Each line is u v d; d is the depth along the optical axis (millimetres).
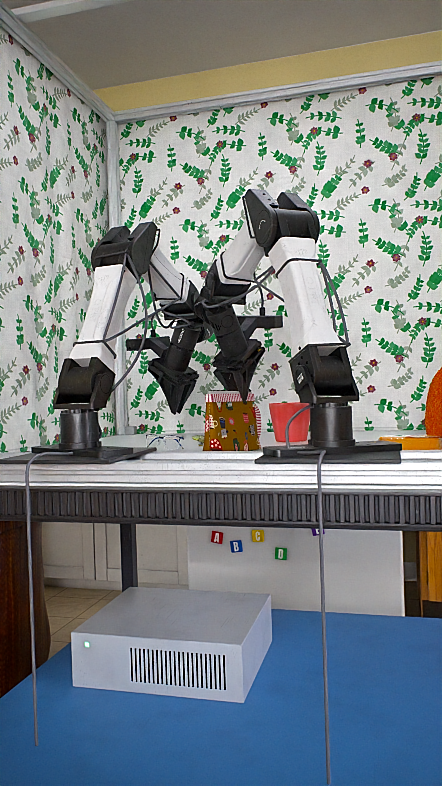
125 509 913
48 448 1065
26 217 1591
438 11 2668
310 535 2205
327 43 2889
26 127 1608
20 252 1555
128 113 2021
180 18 2658
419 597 2511
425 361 1838
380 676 1438
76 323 1817
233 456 1050
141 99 3190
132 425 2083
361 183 1876
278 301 1937
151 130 2036
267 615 1608
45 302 1660
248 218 1127
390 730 1213
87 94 1849
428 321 1834
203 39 2823
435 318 1831
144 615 1530
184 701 1352
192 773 1097
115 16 2629
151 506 899
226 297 1297
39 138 1652
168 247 2027
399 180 1841
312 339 957
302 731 1219
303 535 2211
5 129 1511
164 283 1312
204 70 3097
